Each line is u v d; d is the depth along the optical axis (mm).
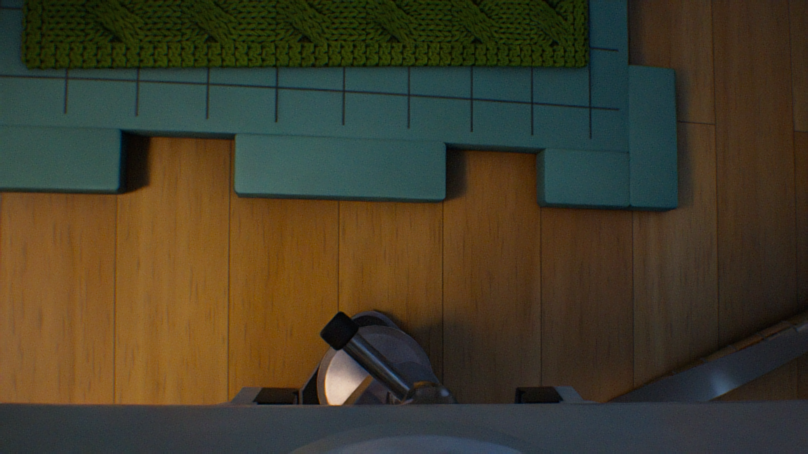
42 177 258
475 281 306
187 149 282
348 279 294
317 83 282
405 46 286
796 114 343
